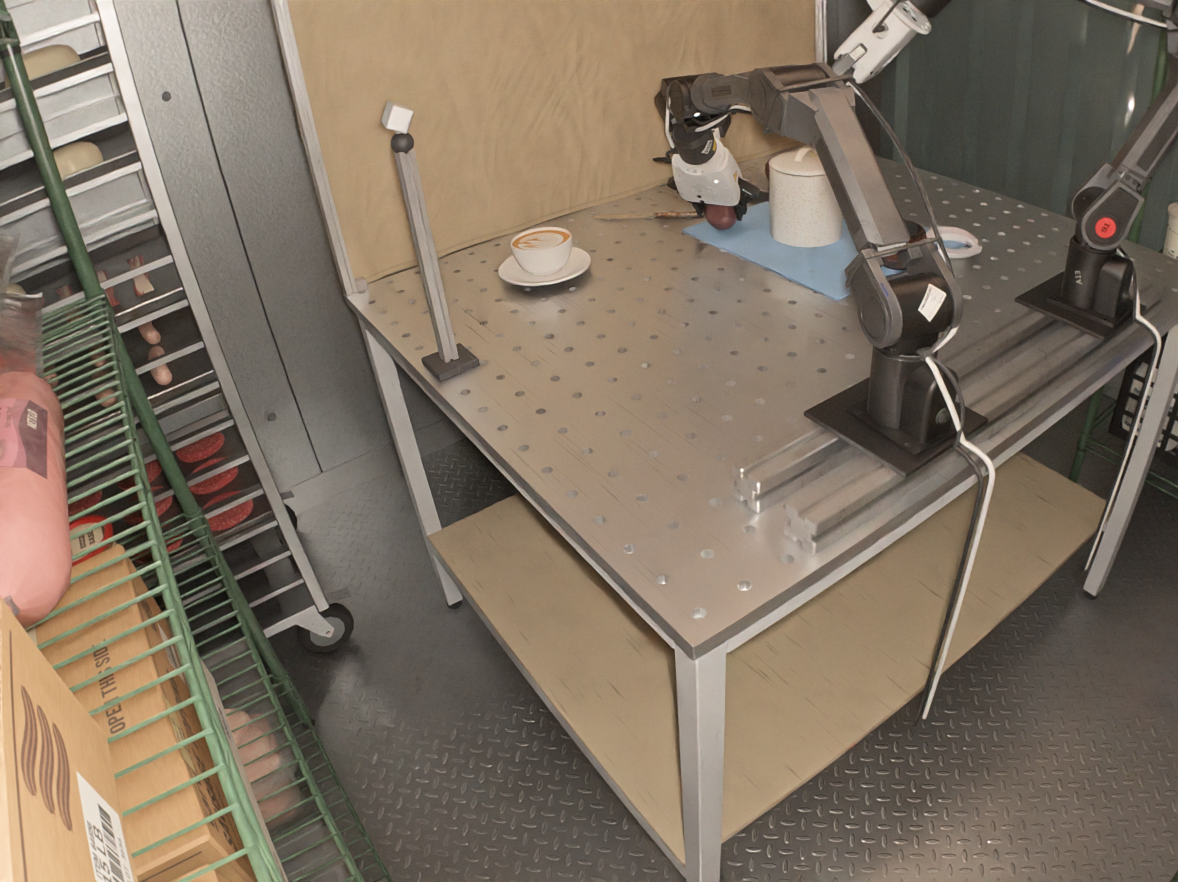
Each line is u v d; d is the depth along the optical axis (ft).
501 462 2.970
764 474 2.487
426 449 7.241
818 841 3.972
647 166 5.056
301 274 5.867
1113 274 2.897
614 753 3.786
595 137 4.753
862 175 2.409
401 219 4.340
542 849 4.129
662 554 2.441
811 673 4.032
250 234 5.500
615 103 4.706
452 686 5.126
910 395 2.430
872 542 2.448
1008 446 2.746
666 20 4.632
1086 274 2.976
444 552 5.096
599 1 4.324
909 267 2.497
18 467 1.556
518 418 3.126
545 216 4.845
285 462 6.490
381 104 3.967
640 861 4.015
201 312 3.819
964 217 4.352
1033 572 4.357
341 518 6.655
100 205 4.773
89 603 2.259
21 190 3.627
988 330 3.051
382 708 5.021
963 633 4.090
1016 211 4.387
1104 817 3.720
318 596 5.019
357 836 4.262
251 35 4.845
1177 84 2.441
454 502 6.677
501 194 4.596
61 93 4.287
